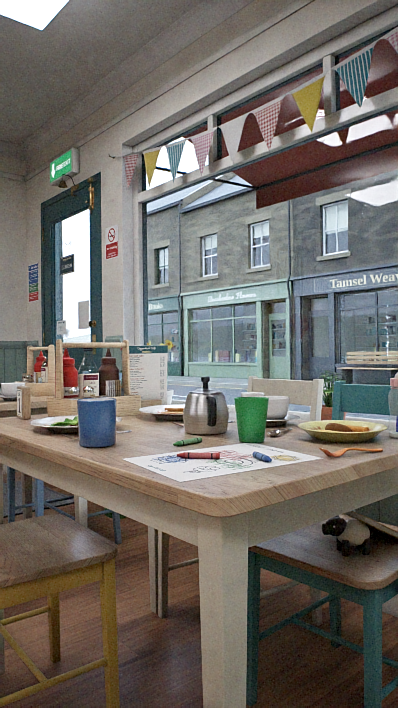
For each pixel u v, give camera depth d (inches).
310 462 35.73
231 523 29.32
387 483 41.23
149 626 70.51
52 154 153.22
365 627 44.13
